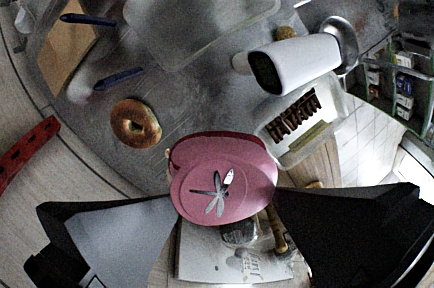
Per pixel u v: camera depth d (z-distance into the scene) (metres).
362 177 2.151
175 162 0.092
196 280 0.277
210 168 0.067
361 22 0.262
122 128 0.228
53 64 0.141
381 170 2.237
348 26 0.237
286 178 0.380
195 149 0.092
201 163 0.066
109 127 0.252
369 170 2.083
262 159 0.097
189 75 0.226
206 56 0.213
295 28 0.196
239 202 0.076
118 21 0.157
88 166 0.249
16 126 0.092
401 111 0.568
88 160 0.255
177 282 0.251
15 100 0.090
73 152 0.225
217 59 0.218
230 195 0.073
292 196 0.068
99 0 0.123
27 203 0.080
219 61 0.220
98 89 0.112
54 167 0.166
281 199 0.079
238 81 0.240
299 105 0.258
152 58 0.202
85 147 0.261
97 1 0.123
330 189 0.052
